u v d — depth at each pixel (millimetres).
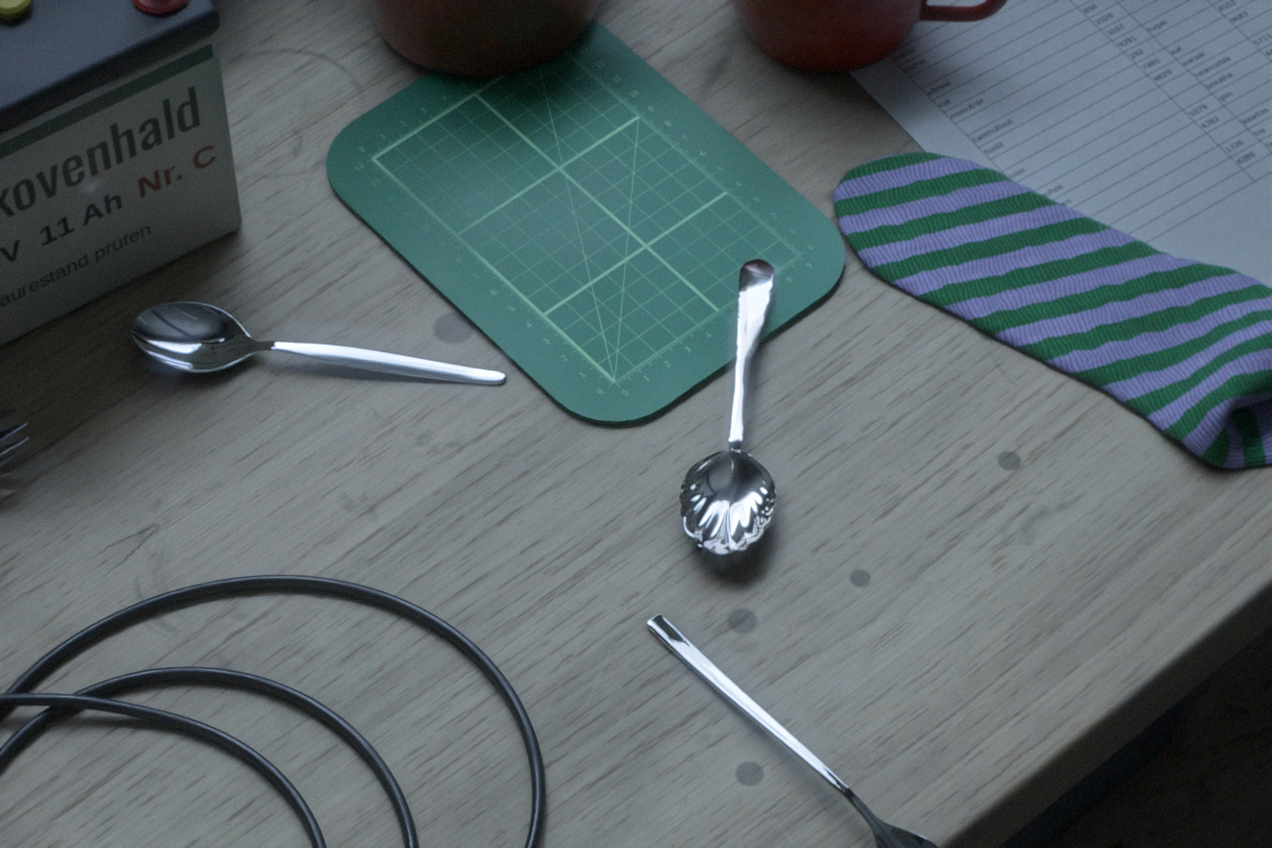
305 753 1146
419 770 1142
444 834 1128
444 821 1131
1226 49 1304
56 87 1148
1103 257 1246
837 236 1255
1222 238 1253
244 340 1236
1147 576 1174
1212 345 1216
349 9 1327
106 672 1166
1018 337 1227
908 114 1289
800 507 1194
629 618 1171
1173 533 1184
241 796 1138
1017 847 1809
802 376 1224
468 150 1282
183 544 1193
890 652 1161
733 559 1183
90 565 1190
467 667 1163
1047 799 1159
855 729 1145
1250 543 1180
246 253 1262
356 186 1274
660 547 1187
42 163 1175
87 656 1169
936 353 1228
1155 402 1209
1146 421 1210
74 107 1162
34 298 1229
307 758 1145
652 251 1253
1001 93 1294
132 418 1223
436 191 1272
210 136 1215
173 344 1235
